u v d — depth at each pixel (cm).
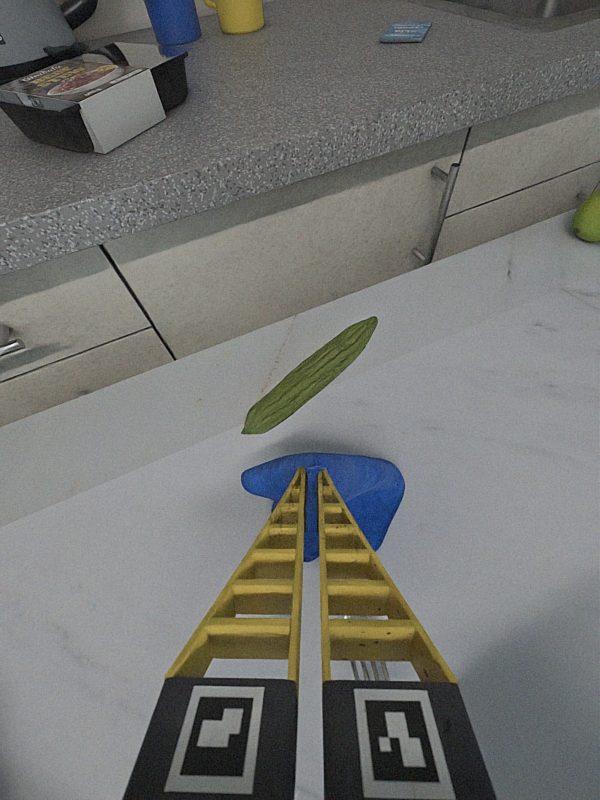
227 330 53.1
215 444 33.7
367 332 35.9
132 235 36.4
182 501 30.9
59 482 32.8
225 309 49.7
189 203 32.8
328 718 7.7
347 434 33.2
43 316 39.0
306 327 41.4
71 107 29.9
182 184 31.3
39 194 30.2
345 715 7.7
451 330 39.5
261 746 7.2
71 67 36.2
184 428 35.1
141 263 39.2
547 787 20.0
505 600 25.0
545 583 25.4
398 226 51.9
